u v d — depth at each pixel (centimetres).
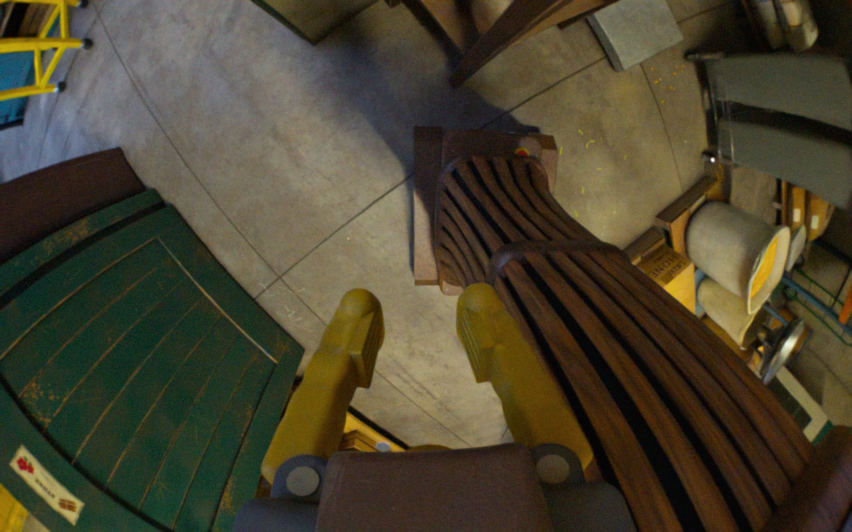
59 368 33.1
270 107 86.8
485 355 11.0
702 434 11.7
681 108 85.4
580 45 78.6
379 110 90.0
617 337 25.6
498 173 72.7
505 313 13.0
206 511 48.5
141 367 58.4
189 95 80.5
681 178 99.6
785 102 34.9
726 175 97.3
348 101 88.1
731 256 71.6
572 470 5.8
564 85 85.9
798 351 110.1
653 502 9.9
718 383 15.7
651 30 65.7
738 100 58.6
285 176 98.0
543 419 7.7
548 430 7.3
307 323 125.5
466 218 68.5
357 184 100.7
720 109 82.5
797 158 38.8
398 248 111.6
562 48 79.7
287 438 7.3
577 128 92.7
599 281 32.6
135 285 68.7
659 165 97.6
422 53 81.8
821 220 60.8
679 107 85.4
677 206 100.9
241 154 93.1
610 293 30.2
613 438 15.2
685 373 17.5
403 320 125.8
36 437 17.5
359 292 13.2
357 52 80.8
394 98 88.4
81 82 63.6
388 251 112.0
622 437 14.7
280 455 6.7
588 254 40.5
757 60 38.6
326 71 83.0
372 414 154.3
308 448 7.1
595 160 97.8
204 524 45.0
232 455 68.9
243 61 78.1
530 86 86.6
